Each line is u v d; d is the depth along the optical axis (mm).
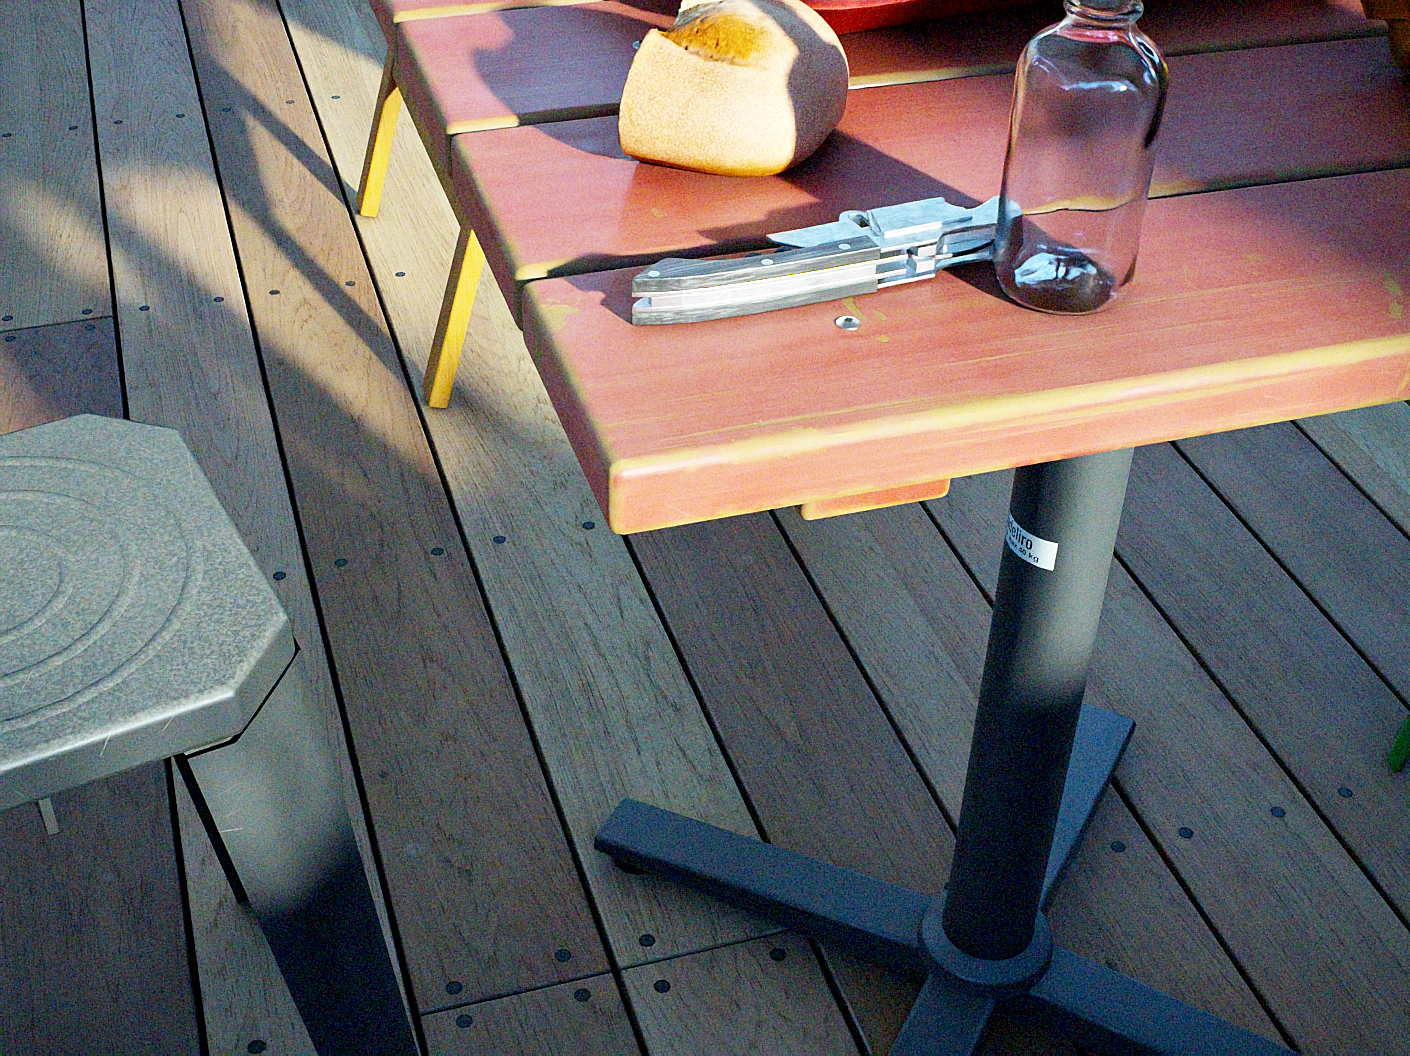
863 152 571
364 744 1416
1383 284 511
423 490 1683
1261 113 603
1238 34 659
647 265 512
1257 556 1625
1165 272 513
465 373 1844
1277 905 1298
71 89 2389
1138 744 1430
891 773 1400
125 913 1276
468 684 1473
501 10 668
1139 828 1357
